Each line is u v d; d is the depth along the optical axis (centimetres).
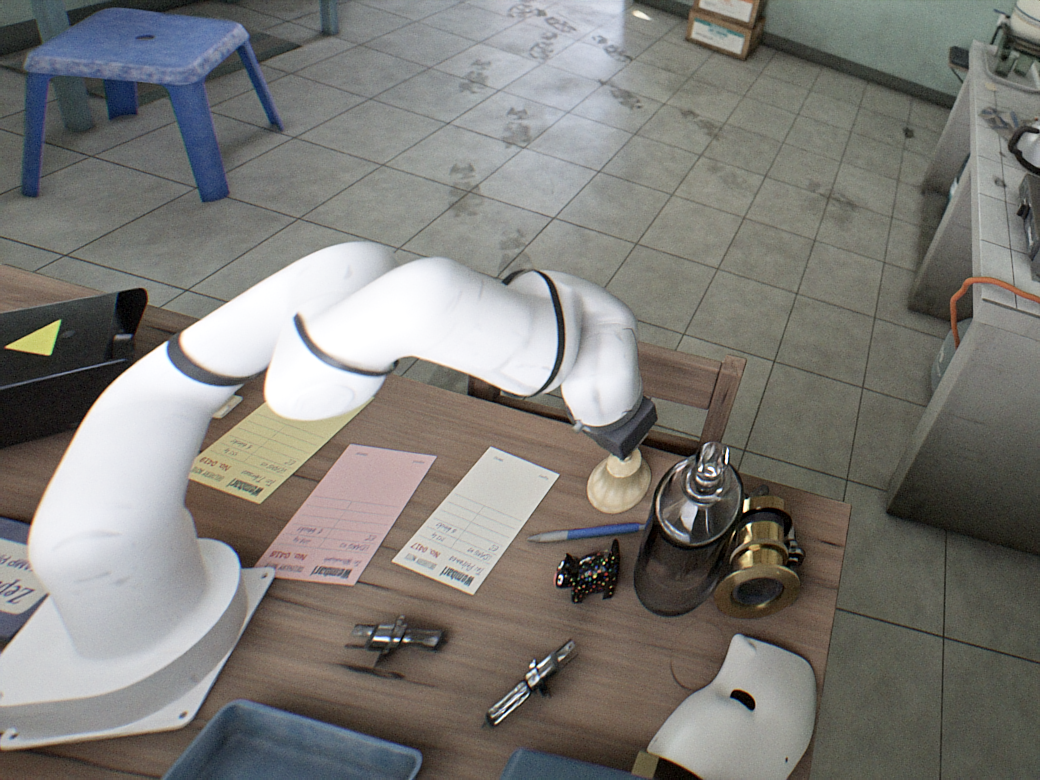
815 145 315.4
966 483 164.6
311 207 194.0
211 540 65.2
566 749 66.1
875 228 275.2
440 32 292.8
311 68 245.2
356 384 53.6
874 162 319.9
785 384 195.7
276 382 51.0
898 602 154.8
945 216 228.0
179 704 60.0
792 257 243.5
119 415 55.3
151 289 159.5
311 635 67.0
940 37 381.9
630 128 278.5
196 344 58.8
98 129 192.8
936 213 293.0
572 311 67.0
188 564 58.0
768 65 371.6
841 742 129.6
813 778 123.8
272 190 194.6
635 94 301.9
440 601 72.6
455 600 73.1
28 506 68.3
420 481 81.5
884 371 212.1
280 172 200.9
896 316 235.1
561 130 262.3
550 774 58.7
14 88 195.3
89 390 72.7
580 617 75.4
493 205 217.6
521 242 208.4
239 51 198.9
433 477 82.5
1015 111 213.7
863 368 210.3
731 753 66.4
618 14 364.4
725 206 255.7
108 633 54.5
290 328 54.2
